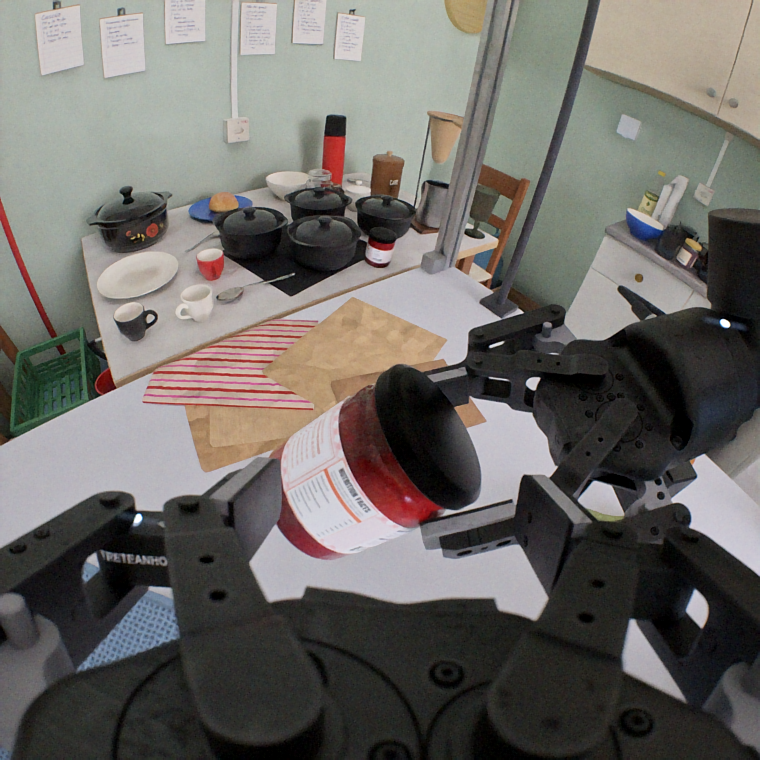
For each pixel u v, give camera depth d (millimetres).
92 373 855
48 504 347
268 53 920
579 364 158
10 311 871
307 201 921
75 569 50
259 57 920
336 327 628
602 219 1545
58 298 976
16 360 764
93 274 776
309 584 345
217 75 885
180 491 396
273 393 513
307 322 630
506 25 463
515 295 2037
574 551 54
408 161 1600
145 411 467
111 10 568
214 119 977
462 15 1181
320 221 792
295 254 814
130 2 583
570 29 1180
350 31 1011
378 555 375
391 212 933
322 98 1150
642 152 1246
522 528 105
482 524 132
